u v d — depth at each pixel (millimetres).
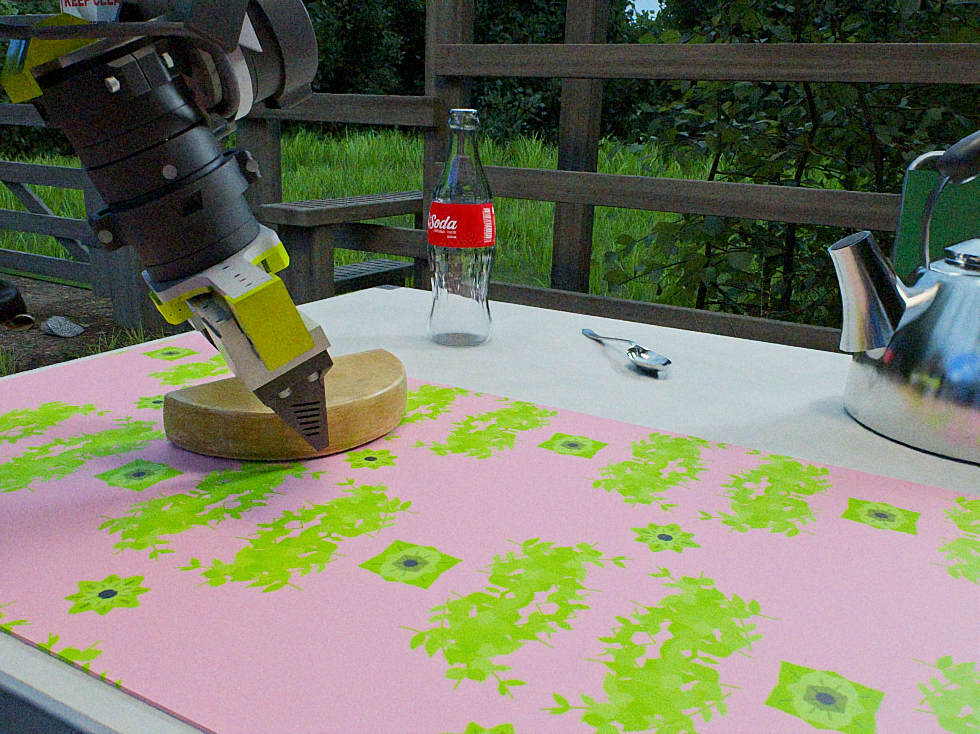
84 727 248
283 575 328
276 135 3031
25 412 487
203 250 390
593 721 255
